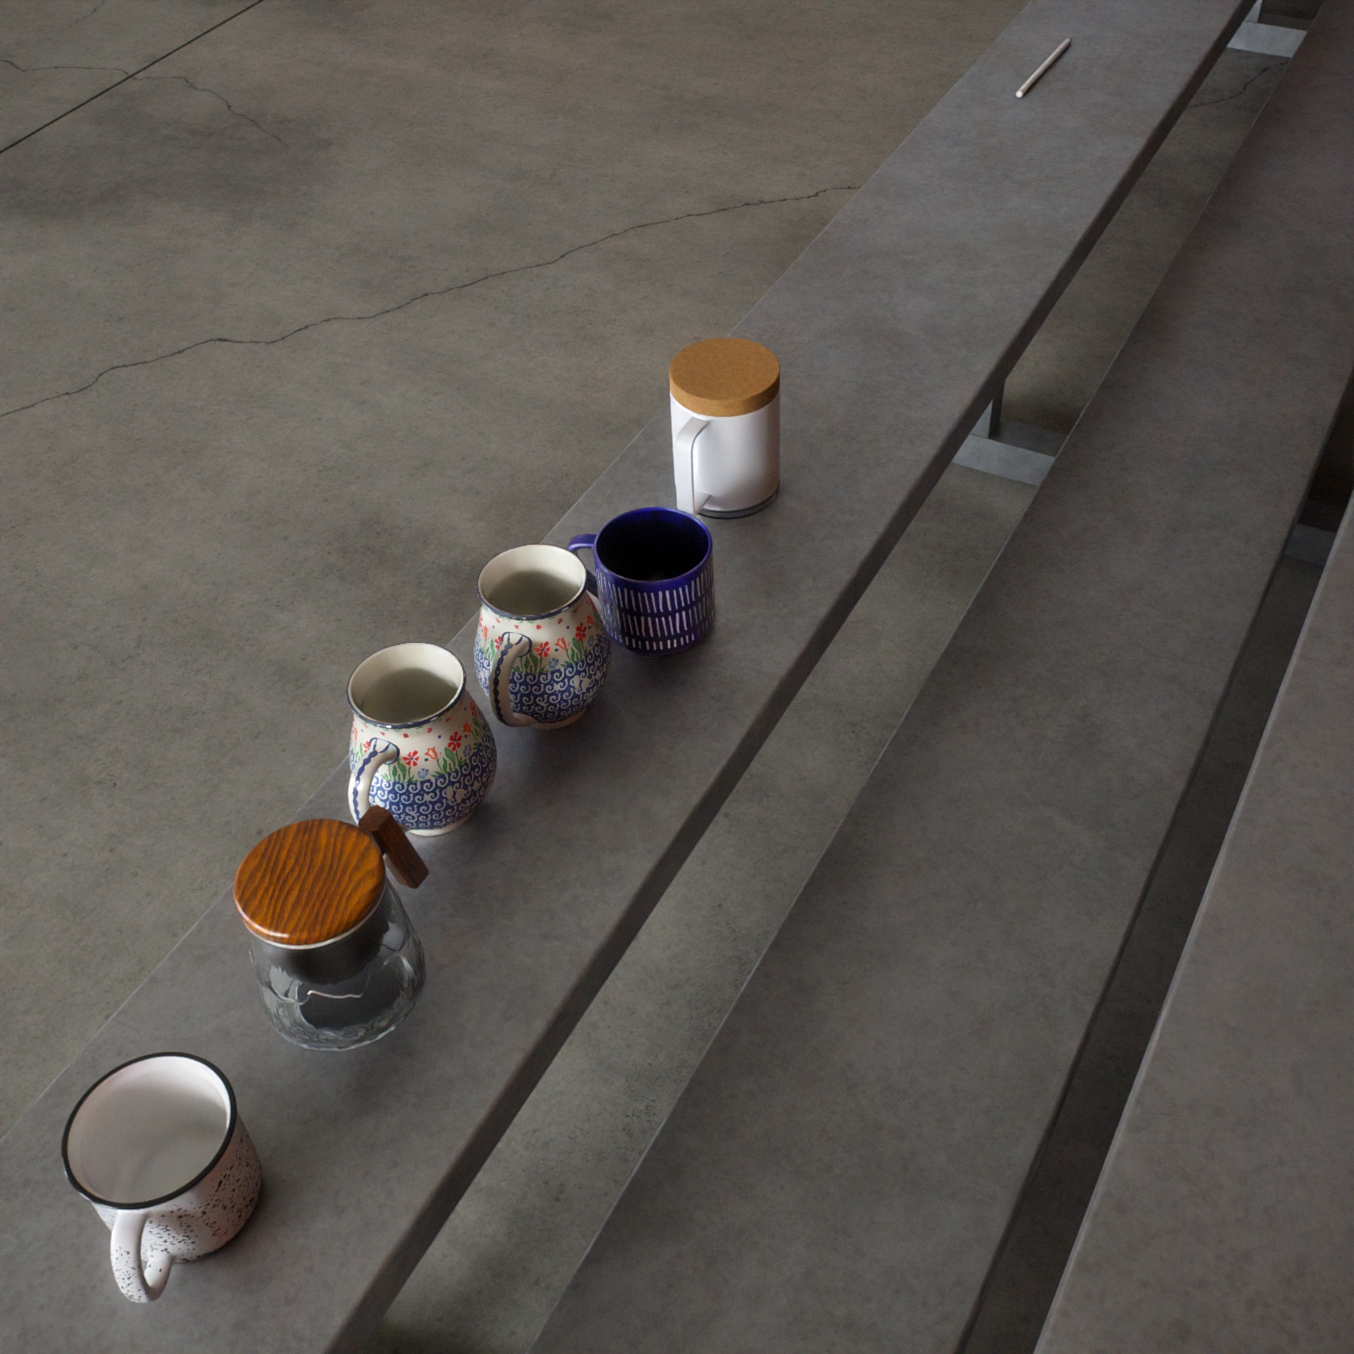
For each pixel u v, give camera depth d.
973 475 1.943
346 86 2.824
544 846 1.039
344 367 2.172
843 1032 1.157
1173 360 1.756
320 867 0.880
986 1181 1.069
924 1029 1.156
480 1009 0.950
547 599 1.120
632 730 1.111
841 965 1.199
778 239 2.372
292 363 2.185
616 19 2.987
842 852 1.277
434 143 2.648
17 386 2.173
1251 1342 0.596
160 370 2.186
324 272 2.358
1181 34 1.901
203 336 2.245
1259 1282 0.612
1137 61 1.853
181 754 1.659
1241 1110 0.665
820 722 1.654
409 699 1.054
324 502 1.958
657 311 2.242
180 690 1.728
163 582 1.861
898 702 1.670
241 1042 0.940
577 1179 1.296
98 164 2.645
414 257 2.379
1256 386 1.714
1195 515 1.562
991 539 1.854
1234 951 0.722
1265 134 2.130
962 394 1.385
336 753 1.651
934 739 1.361
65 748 1.672
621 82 2.788
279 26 3.031
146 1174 0.875
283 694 1.717
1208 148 2.524
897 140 2.586
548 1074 1.367
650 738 1.104
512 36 2.951
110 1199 0.854
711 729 1.108
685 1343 0.999
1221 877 0.752
